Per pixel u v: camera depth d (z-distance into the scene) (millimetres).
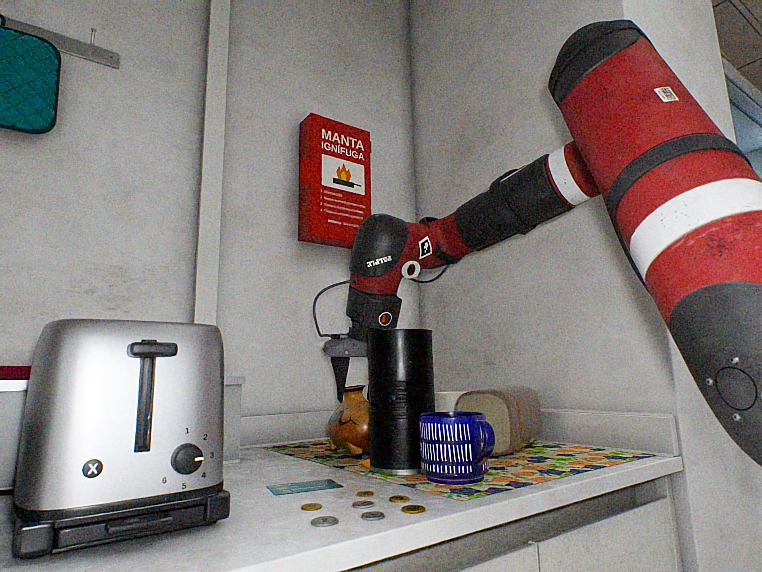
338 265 1188
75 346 406
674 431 768
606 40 495
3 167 821
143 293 917
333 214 1131
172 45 1033
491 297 1114
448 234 851
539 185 711
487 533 590
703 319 329
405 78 1440
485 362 1110
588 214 936
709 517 774
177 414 437
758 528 878
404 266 800
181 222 981
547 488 571
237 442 808
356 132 1214
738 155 380
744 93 1392
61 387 395
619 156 421
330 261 1176
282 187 1132
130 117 957
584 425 882
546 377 976
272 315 1064
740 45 2333
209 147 1017
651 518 719
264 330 1047
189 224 990
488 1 1215
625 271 866
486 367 1106
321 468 728
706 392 336
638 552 684
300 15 1248
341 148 1177
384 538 424
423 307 1304
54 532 379
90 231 882
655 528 721
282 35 1205
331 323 1149
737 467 868
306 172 1106
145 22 1007
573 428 899
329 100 1257
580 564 605
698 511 756
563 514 680
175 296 951
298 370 1078
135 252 921
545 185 705
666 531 738
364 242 778
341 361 818
